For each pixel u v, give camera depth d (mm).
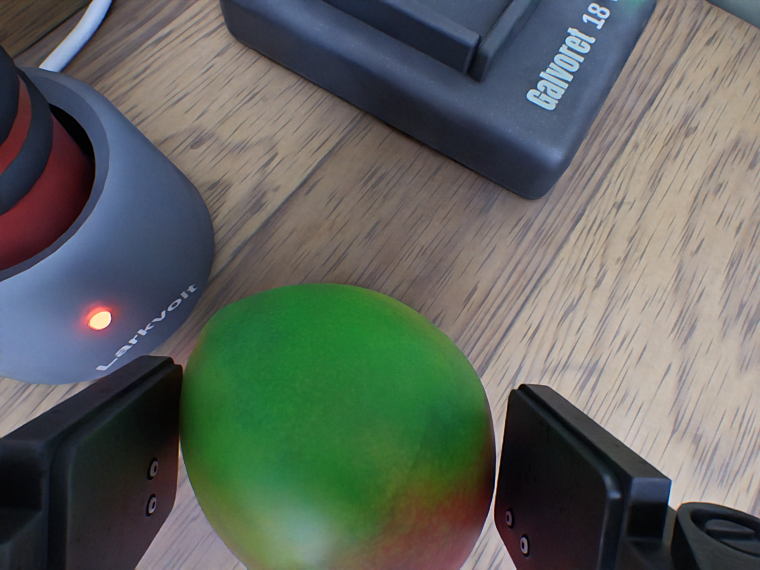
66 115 131
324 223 175
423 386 76
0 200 97
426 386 77
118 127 123
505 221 181
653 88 209
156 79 191
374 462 67
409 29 161
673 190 191
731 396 163
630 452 65
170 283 141
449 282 170
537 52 171
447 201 182
